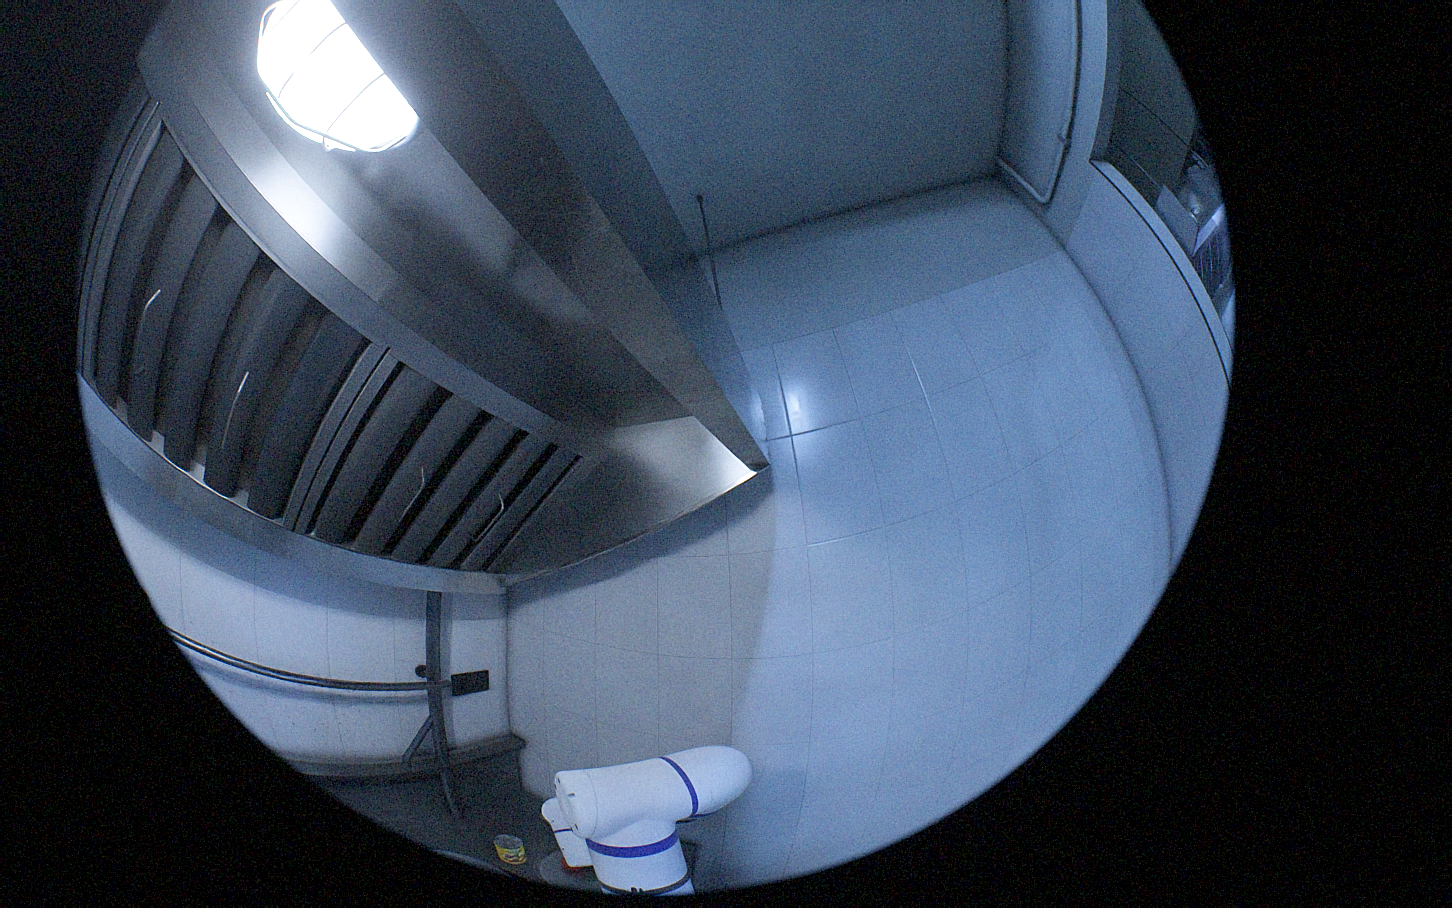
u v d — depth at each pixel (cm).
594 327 47.6
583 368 57.2
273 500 23.3
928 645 30.8
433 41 7.9
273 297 22.4
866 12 55.8
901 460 63.0
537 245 16.7
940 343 72.9
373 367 35.3
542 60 12.7
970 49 52.0
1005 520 38.3
